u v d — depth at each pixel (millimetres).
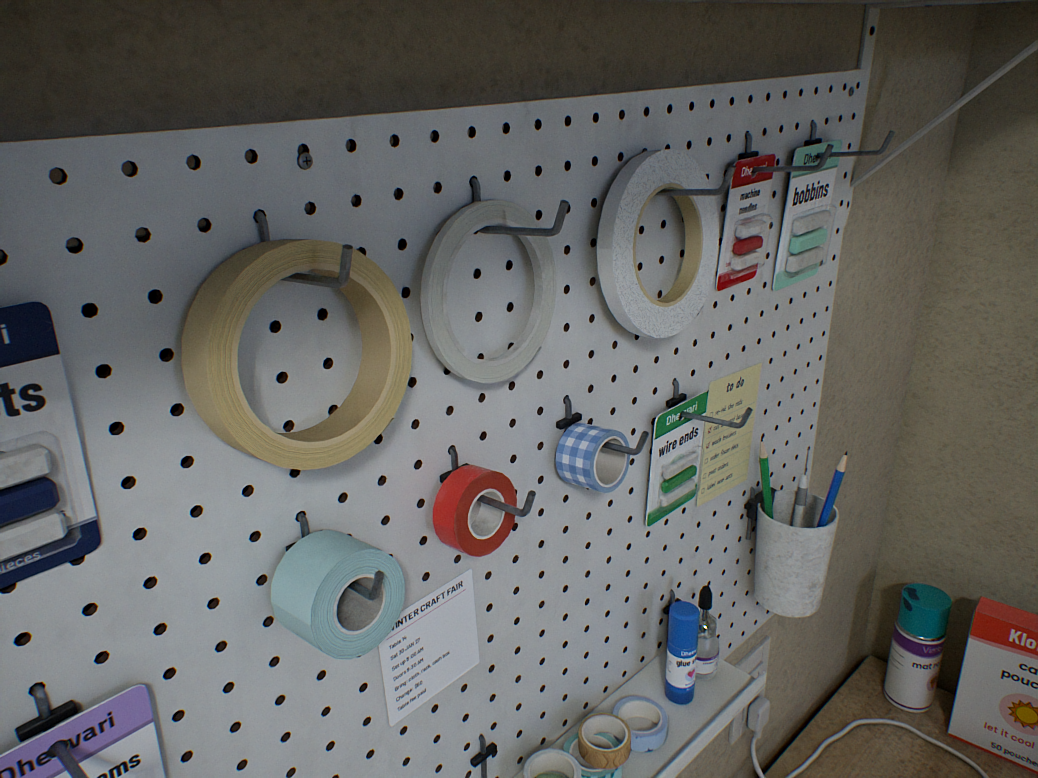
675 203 590
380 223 414
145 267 339
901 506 1174
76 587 353
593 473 536
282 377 402
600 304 559
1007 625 1023
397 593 424
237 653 421
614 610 676
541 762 603
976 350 1046
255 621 423
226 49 363
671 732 659
